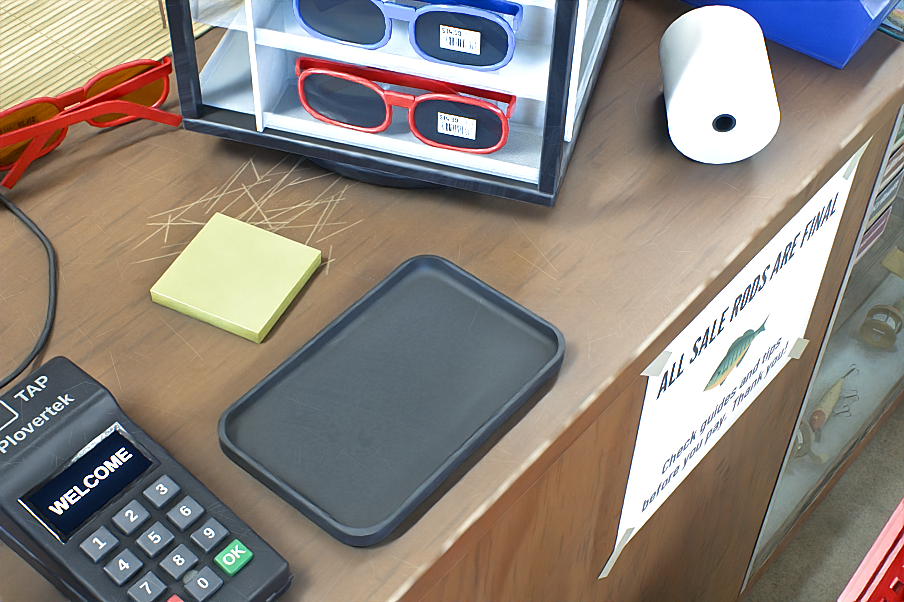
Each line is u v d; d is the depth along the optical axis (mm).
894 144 1176
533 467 825
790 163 992
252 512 791
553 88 845
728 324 1043
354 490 797
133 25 1070
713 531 1370
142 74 969
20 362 857
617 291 908
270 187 962
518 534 905
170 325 879
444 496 801
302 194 959
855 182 1133
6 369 853
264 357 864
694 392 1062
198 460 813
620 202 962
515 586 955
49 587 756
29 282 900
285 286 888
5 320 878
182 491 752
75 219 937
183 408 837
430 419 832
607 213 954
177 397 842
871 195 1195
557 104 853
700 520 1301
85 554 722
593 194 966
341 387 845
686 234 943
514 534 898
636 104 1029
